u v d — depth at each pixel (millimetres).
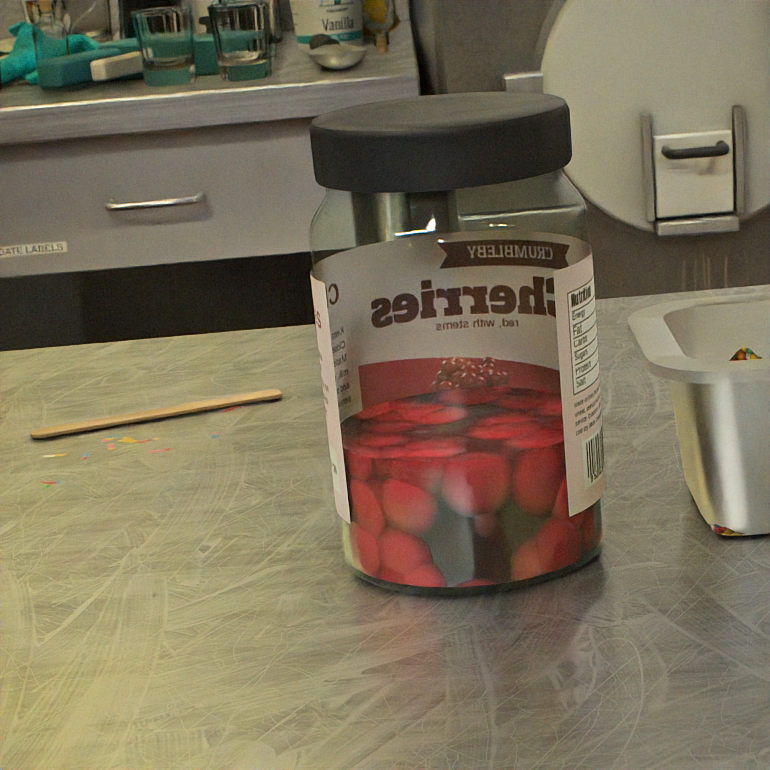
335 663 604
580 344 639
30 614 664
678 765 520
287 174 2210
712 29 2116
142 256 2235
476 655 601
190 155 2198
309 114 2154
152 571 695
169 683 599
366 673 594
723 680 569
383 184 607
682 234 2160
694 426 667
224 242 2234
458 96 663
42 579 696
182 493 779
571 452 645
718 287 2258
